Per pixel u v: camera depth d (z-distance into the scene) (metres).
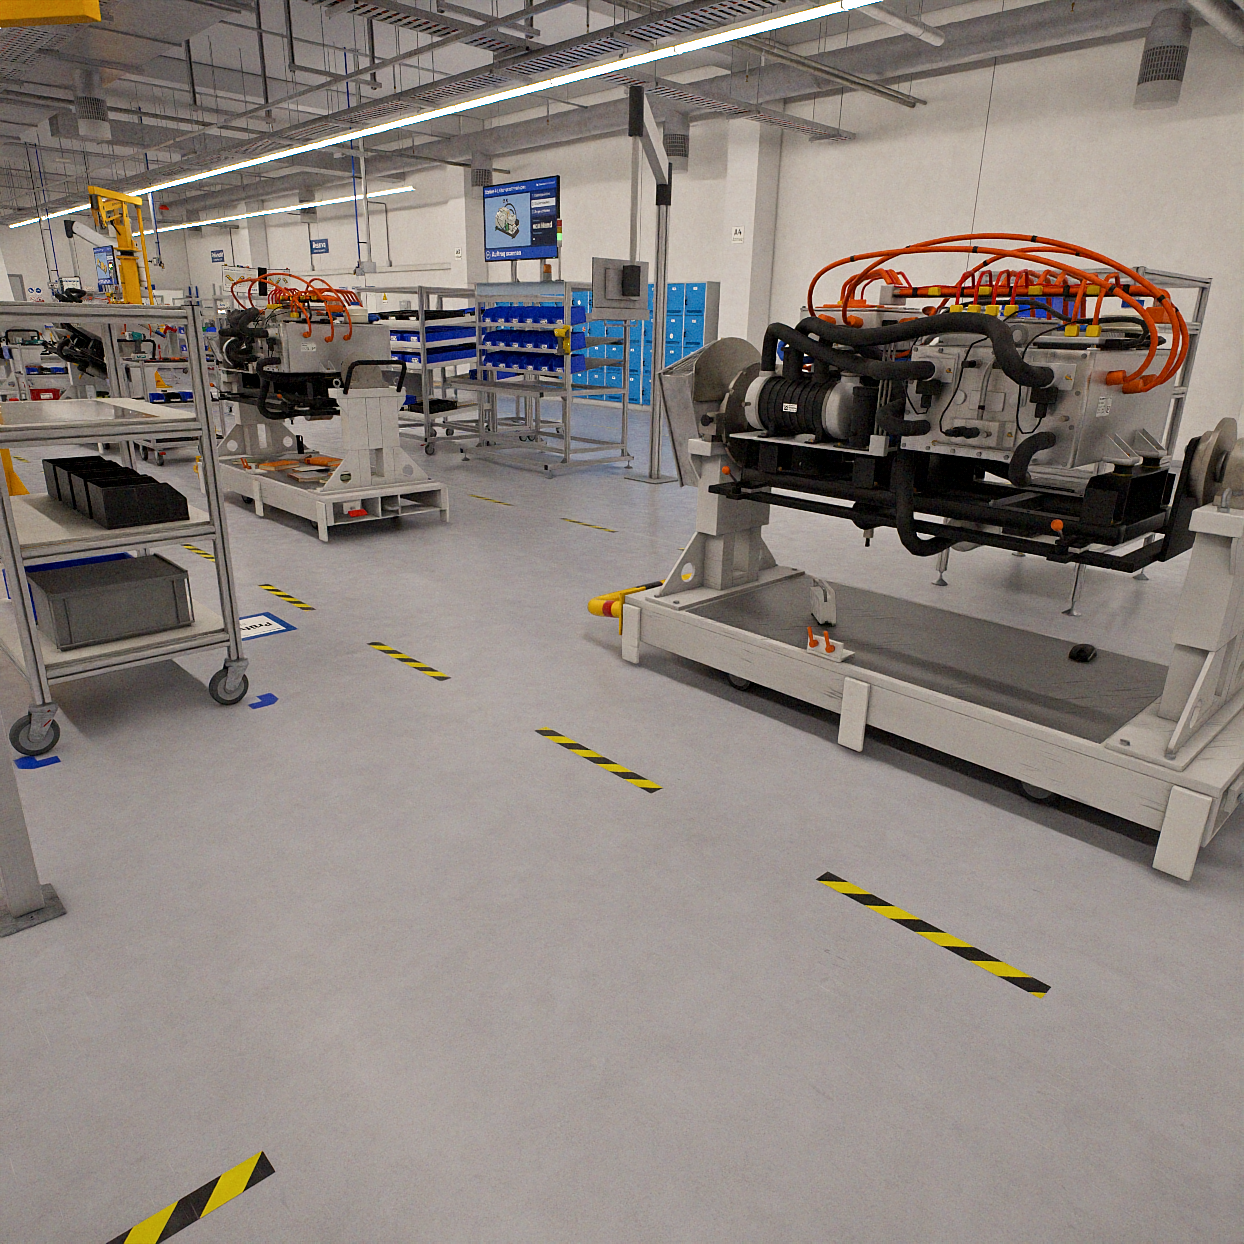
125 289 15.047
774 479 2.949
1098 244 8.896
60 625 2.671
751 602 3.284
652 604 3.244
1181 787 2.073
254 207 21.618
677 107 11.125
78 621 2.702
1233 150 7.967
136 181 14.514
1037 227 9.268
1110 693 2.525
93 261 24.308
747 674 2.979
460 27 6.775
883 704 2.616
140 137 14.080
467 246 15.593
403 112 14.270
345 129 16.247
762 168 11.083
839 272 11.005
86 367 8.507
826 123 10.714
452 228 15.743
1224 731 2.302
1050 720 2.340
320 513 5.044
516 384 7.661
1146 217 8.553
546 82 7.706
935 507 2.558
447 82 8.057
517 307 7.789
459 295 9.170
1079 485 4.645
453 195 15.524
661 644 3.253
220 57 11.873
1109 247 8.831
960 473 2.864
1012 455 2.237
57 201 17.420
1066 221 9.060
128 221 14.883
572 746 2.733
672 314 12.451
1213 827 2.137
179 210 23.268
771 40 10.640
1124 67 8.426
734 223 11.436
